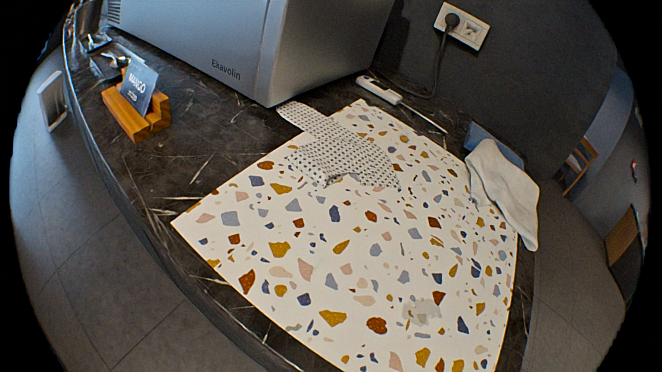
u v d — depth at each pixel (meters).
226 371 0.792
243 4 0.273
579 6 0.236
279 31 0.273
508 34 0.439
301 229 0.255
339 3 0.320
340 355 0.184
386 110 0.471
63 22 1.876
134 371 0.637
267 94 0.340
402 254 0.266
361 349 0.191
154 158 0.262
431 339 0.208
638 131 1.204
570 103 0.421
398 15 0.566
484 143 0.432
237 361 0.833
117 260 0.914
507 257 0.302
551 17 0.335
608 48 0.231
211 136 0.309
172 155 0.272
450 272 0.264
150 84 0.268
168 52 0.420
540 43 0.398
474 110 0.599
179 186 0.248
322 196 0.291
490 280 0.269
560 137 0.481
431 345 0.203
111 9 0.495
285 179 0.293
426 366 0.188
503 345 0.212
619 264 1.725
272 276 0.216
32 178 0.877
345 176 0.321
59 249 0.780
